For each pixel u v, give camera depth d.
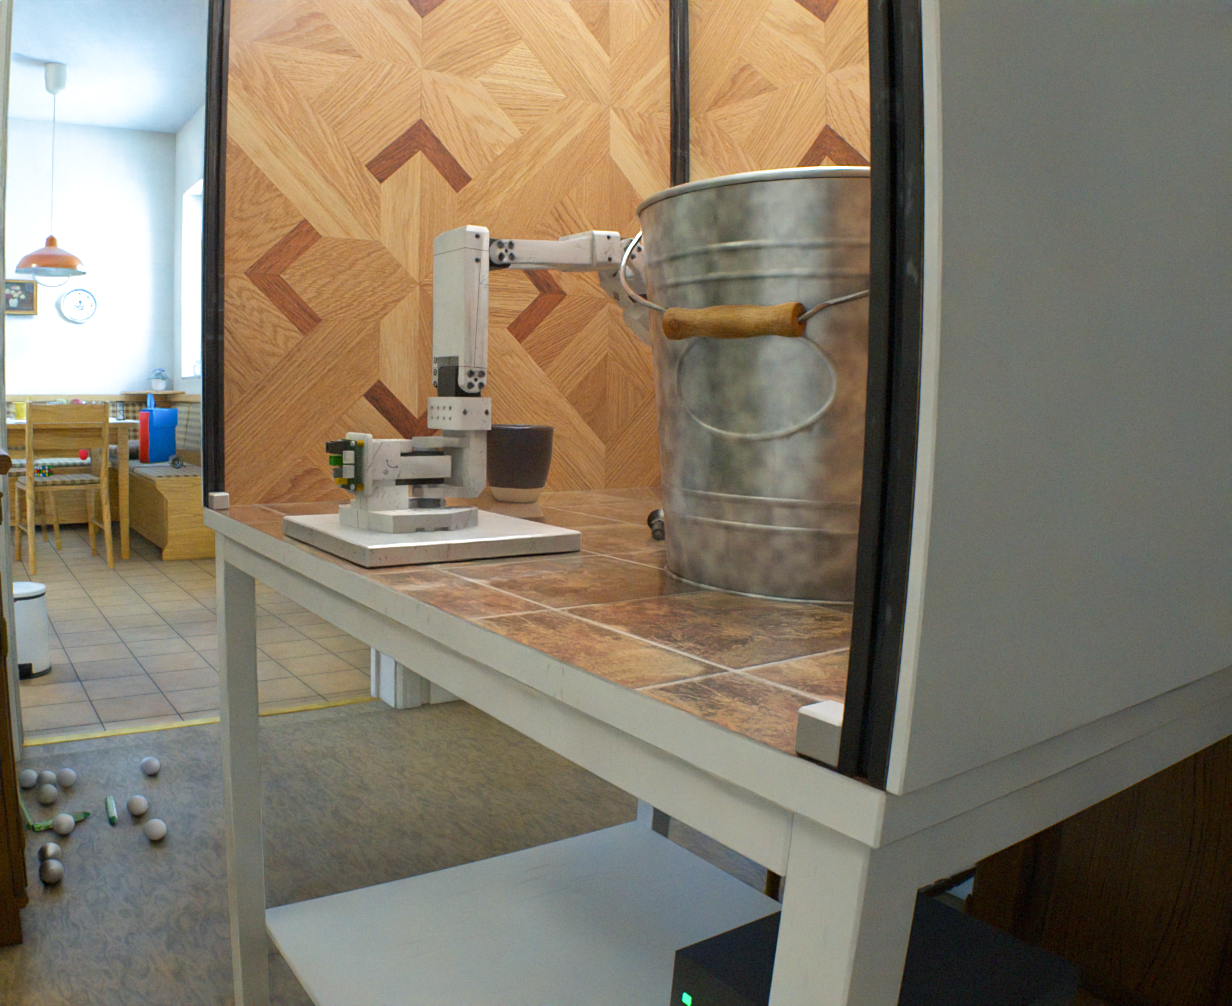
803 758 0.309
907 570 0.272
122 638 3.199
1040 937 1.013
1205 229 0.342
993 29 0.261
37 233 5.857
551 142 1.184
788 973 0.326
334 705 2.538
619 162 1.235
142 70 4.909
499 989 0.942
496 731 2.356
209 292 0.987
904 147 0.263
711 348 0.567
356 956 1.002
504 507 1.048
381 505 0.750
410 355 1.124
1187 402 0.344
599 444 1.266
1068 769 0.358
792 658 0.435
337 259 1.069
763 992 0.654
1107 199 0.300
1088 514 0.311
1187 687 0.388
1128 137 0.305
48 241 4.852
